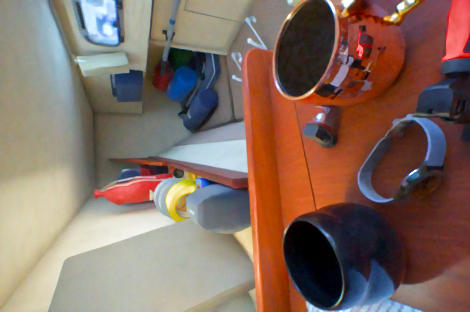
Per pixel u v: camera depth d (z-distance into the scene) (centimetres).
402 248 20.1
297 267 24.9
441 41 18.5
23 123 59.1
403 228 21.9
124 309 36.9
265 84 40.1
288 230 24.2
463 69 13.6
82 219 101.7
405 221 21.7
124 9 101.0
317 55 25.5
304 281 24.0
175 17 111.0
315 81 26.0
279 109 38.4
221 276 41.0
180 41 134.9
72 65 122.1
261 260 37.2
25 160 58.9
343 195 27.9
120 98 160.1
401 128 20.8
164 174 118.3
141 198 109.4
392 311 23.1
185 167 69.6
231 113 144.1
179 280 41.0
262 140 39.0
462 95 13.5
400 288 22.5
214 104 156.6
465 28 13.1
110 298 39.0
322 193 30.9
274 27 96.3
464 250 18.0
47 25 84.0
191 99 193.4
